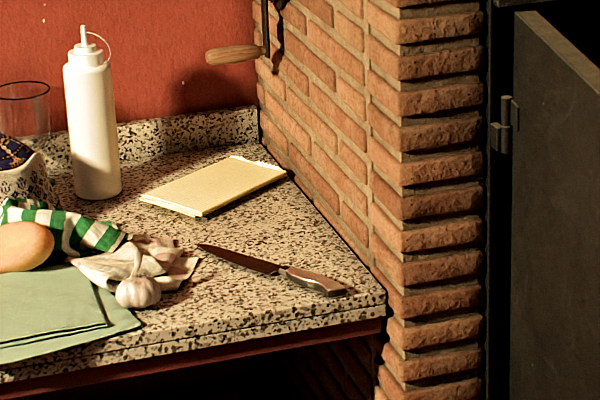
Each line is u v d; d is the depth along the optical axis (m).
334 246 2.088
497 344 1.995
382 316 1.967
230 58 2.251
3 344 1.845
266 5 2.241
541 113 1.713
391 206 1.896
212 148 2.462
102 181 2.263
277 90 2.342
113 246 2.055
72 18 2.348
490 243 1.923
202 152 2.447
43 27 2.340
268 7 2.342
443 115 1.853
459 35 1.816
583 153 1.573
